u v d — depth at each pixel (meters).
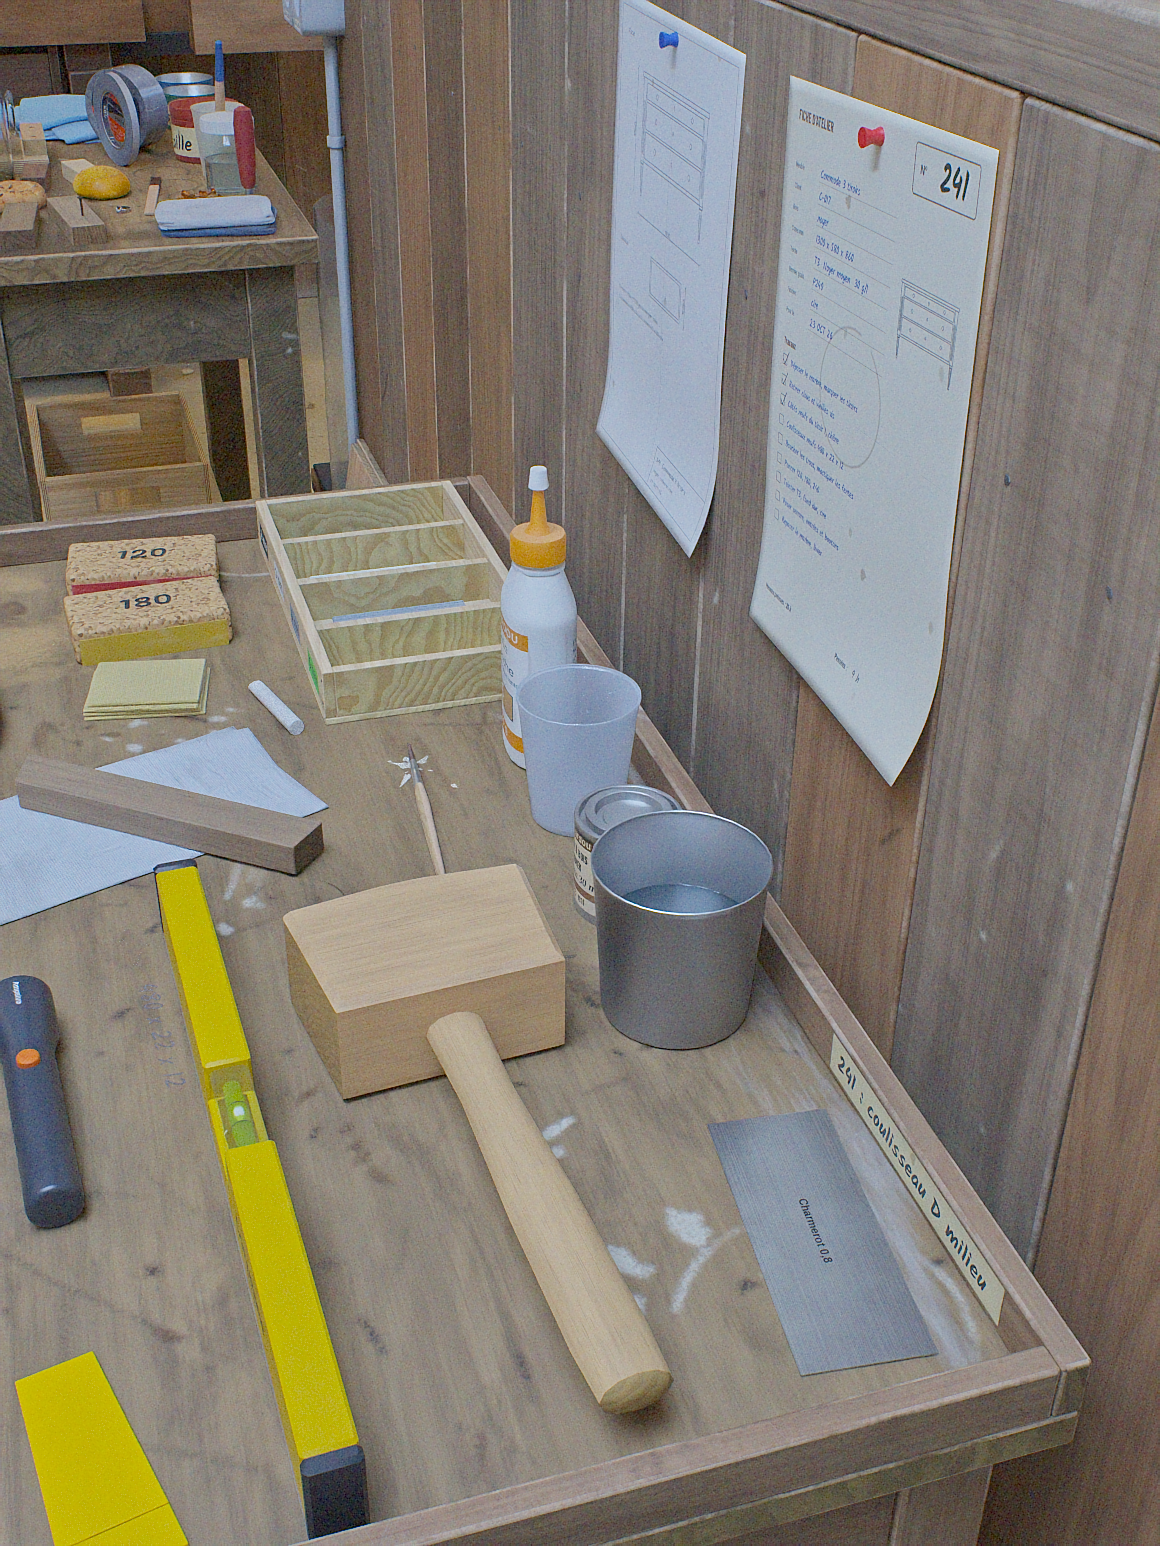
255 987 0.926
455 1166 0.814
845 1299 0.747
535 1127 0.784
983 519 0.751
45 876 1.006
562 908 0.989
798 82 0.861
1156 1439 0.726
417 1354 0.721
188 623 1.242
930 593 0.806
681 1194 0.801
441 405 1.765
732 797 1.108
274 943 0.958
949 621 0.799
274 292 2.266
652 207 1.085
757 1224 0.783
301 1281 0.690
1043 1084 0.774
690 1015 0.871
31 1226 0.779
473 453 1.660
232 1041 0.813
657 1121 0.842
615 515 1.257
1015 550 0.730
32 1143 0.789
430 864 1.025
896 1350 0.724
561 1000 0.868
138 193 2.400
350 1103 0.850
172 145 2.658
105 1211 0.788
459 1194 0.799
